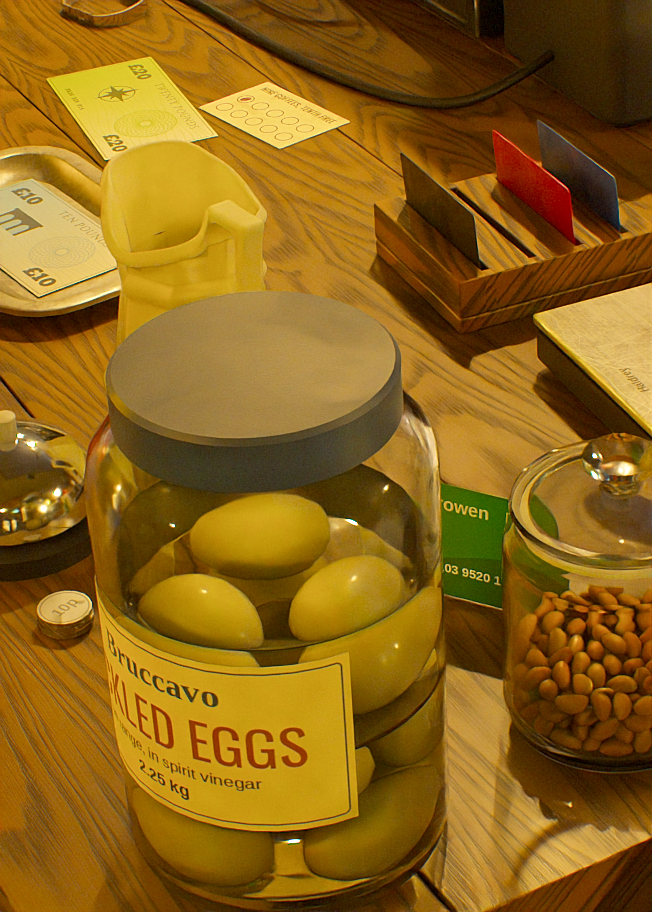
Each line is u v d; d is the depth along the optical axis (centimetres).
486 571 101.6
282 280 128.0
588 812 90.7
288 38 156.3
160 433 76.9
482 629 100.9
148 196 111.1
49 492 105.1
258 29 157.9
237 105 147.4
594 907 89.4
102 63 154.6
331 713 80.9
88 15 159.9
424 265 123.9
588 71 140.7
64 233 133.1
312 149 141.6
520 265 121.4
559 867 88.1
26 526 104.8
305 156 140.8
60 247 131.6
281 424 76.6
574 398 116.2
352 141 142.3
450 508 101.1
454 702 96.9
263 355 80.4
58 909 87.6
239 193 111.0
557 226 124.4
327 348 80.6
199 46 156.0
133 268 107.8
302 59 151.6
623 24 136.8
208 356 80.5
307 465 76.8
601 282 124.1
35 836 91.2
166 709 81.8
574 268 122.8
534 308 123.0
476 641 100.3
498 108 145.2
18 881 89.0
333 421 76.7
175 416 77.4
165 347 81.2
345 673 80.2
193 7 162.0
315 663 79.5
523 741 94.5
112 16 159.4
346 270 128.5
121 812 92.2
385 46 154.3
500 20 153.2
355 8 160.2
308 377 79.0
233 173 111.0
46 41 158.4
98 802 92.7
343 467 77.6
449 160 139.4
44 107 149.2
